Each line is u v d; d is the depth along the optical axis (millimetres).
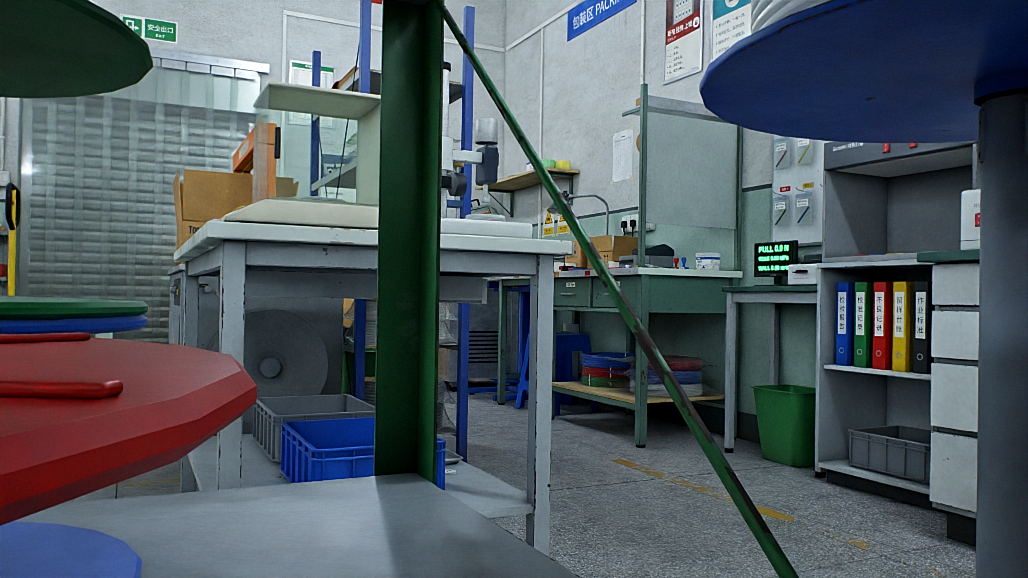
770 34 472
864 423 2938
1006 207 541
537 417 1705
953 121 682
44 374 94
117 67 359
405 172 579
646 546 2066
